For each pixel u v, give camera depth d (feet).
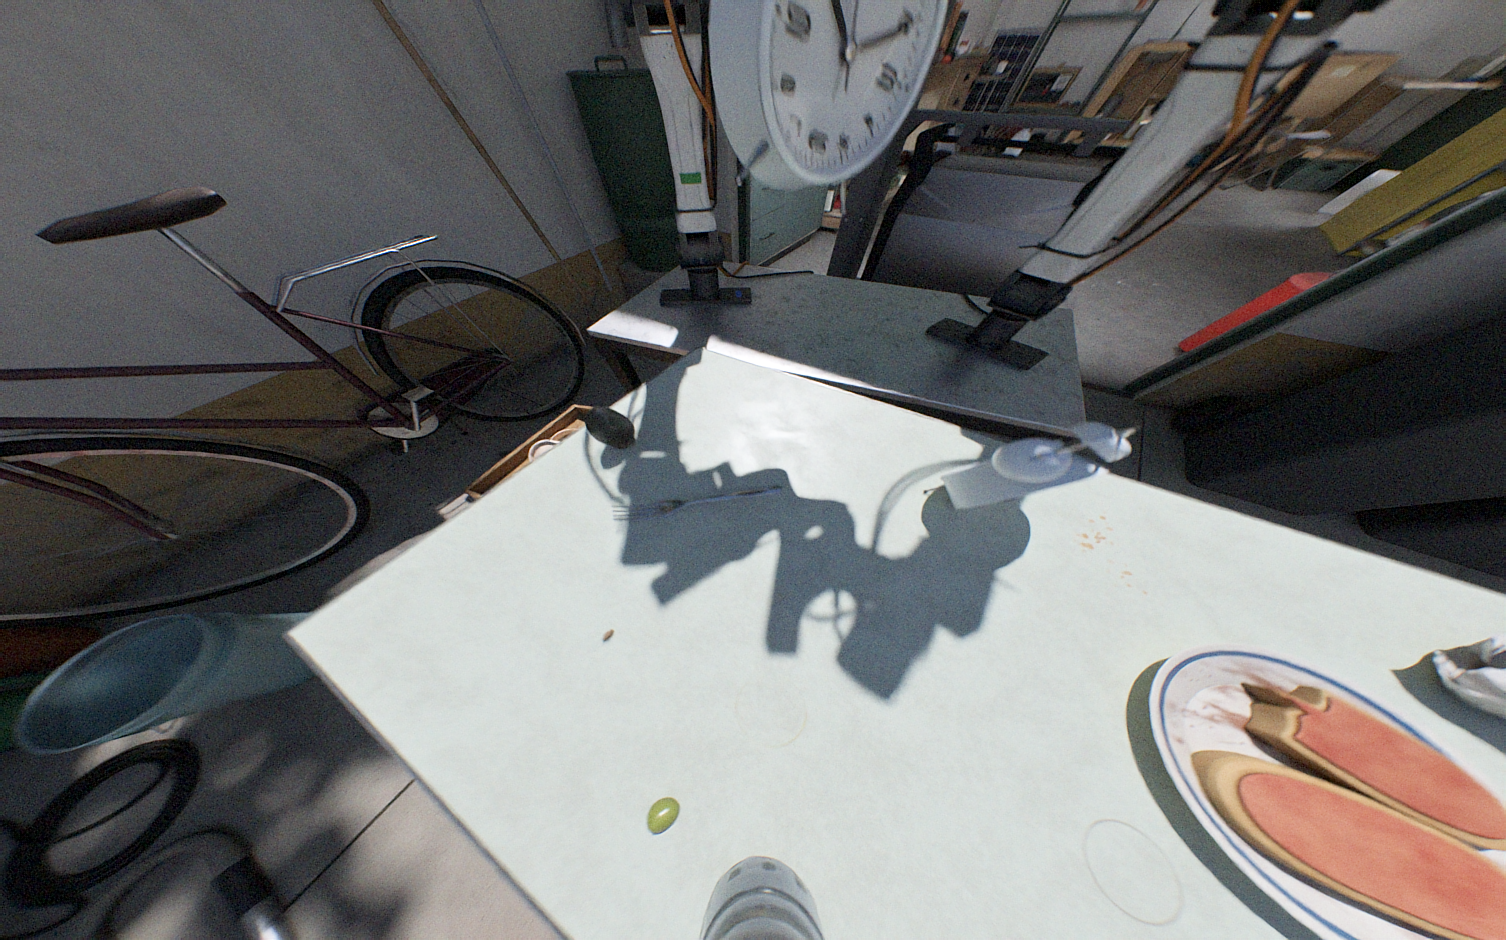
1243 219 8.420
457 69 2.955
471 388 3.485
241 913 1.938
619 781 0.707
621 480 1.179
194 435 2.336
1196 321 5.680
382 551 3.417
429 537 1.059
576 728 0.762
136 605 2.539
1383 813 0.606
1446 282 2.622
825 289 2.133
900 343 1.760
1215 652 0.779
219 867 2.061
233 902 1.963
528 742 0.748
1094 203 1.020
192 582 3.258
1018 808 0.671
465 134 3.228
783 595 0.931
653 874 0.628
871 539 1.027
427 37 2.736
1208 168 0.908
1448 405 2.335
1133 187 0.942
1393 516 3.223
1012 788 0.689
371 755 2.447
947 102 7.808
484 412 3.840
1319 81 8.997
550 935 1.944
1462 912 0.534
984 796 0.683
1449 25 8.436
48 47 1.814
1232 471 3.384
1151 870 0.620
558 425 2.503
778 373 1.526
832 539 1.029
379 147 2.874
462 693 0.807
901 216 3.585
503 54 2.941
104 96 1.981
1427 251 2.630
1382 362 2.817
